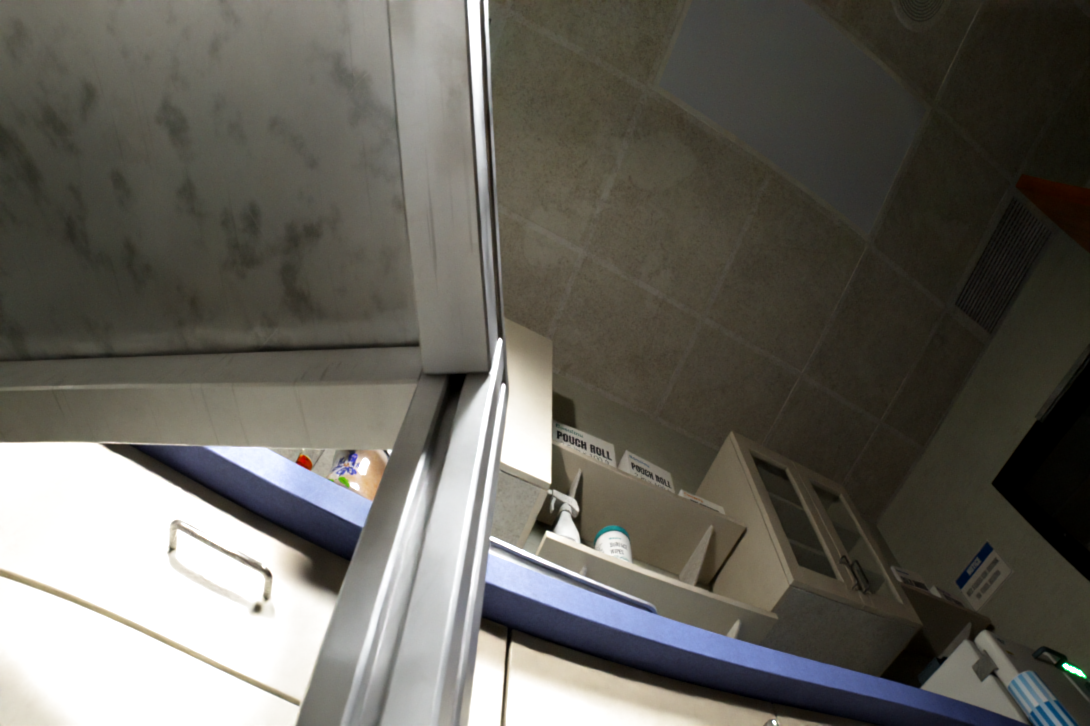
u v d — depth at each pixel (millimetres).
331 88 246
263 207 267
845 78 1916
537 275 2238
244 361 285
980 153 2004
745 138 2019
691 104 1976
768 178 2078
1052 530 1808
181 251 275
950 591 2165
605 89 1966
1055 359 1995
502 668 501
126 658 334
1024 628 1803
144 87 240
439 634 141
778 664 609
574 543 1221
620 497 1569
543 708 485
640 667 576
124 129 248
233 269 279
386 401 267
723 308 2292
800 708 625
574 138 2035
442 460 218
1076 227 1514
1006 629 1865
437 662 133
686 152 2051
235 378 269
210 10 228
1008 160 2015
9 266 276
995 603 1941
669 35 1884
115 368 283
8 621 315
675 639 575
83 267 277
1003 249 2178
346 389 264
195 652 364
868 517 2752
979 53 1855
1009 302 2269
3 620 315
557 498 1441
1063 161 2011
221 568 430
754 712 588
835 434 2541
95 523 392
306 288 284
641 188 2106
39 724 287
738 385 2432
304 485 501
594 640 557
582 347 2359
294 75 242
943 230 2144
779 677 595
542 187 2105
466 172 226
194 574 411
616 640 557
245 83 243
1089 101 1915
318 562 492
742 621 1320
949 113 1951
